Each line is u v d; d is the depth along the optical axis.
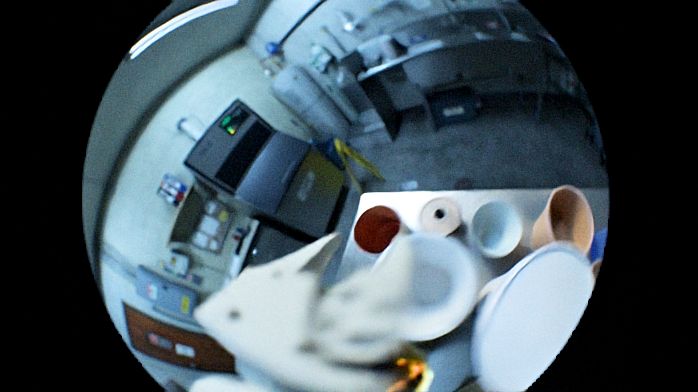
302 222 1.294
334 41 1.135
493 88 0.925
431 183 1.194
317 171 1.425
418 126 1.627
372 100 1.399
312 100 1.697
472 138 1.087
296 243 1.462
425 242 0.138
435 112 1.269
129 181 0.443
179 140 0.912
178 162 0.938
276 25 0.966
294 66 1.388
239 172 1.055
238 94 1.363
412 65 0.838
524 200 0.133
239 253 1.136
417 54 0.721
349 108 2.144
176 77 0.610
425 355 0.085
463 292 0.096
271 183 1.129
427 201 0.211
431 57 0.708
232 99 1.318
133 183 0.492
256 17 0.788
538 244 0.085
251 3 0.484
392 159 1.630
